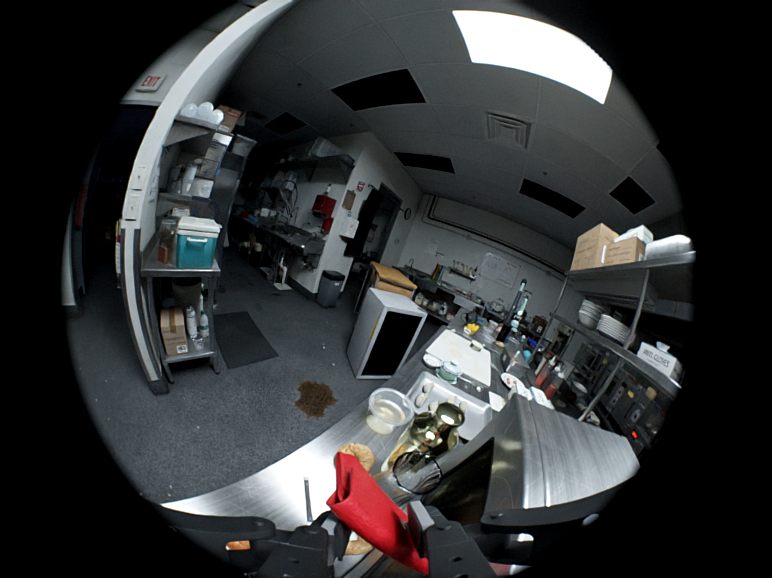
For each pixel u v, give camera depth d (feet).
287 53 2.233
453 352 3.146
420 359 2.662
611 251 1.357
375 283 7.265
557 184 4.976
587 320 1.934
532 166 5.160
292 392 4.175
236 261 11.140
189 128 1.081
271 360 4.918
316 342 6.858
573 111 1.324
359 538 0.317
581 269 2.286
